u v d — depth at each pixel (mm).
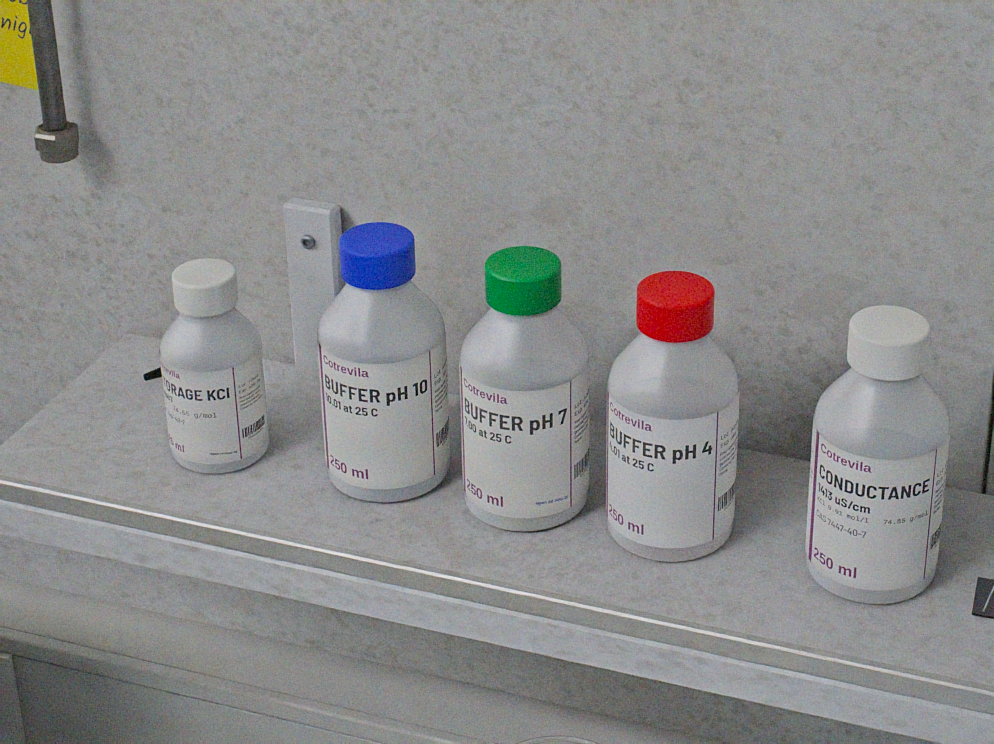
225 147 1071
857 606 920
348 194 1060
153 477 1003
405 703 1170
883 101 942
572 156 1008
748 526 975
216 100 1060
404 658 1195
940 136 941
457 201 1041
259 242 1092
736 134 974
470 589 914
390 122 1032
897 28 924
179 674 1188
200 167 1082
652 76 974
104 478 1001
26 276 1155
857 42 934
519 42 989
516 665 1170
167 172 1091
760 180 981
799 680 877
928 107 937
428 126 1026
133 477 1003
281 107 1049
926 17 918
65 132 1071
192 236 1105
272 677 1188
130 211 1110
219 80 1054
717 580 935
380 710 1164
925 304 983
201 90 1060
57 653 1209
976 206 951
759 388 1034
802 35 941
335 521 972
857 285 990
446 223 1049
